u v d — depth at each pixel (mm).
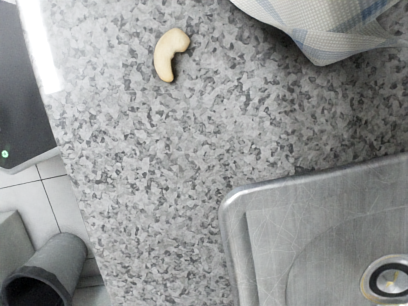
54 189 1171
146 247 192
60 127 170
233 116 163
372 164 163
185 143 169
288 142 166
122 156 174
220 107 162
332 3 112
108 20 152
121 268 198
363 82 153
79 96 164
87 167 177
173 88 160
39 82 163
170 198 180
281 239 182
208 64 156
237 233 181
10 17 743
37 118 824
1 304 969
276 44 151
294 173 171
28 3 150
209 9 147
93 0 149
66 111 167
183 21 150
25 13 152
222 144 168
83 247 1209
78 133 171
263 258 187
